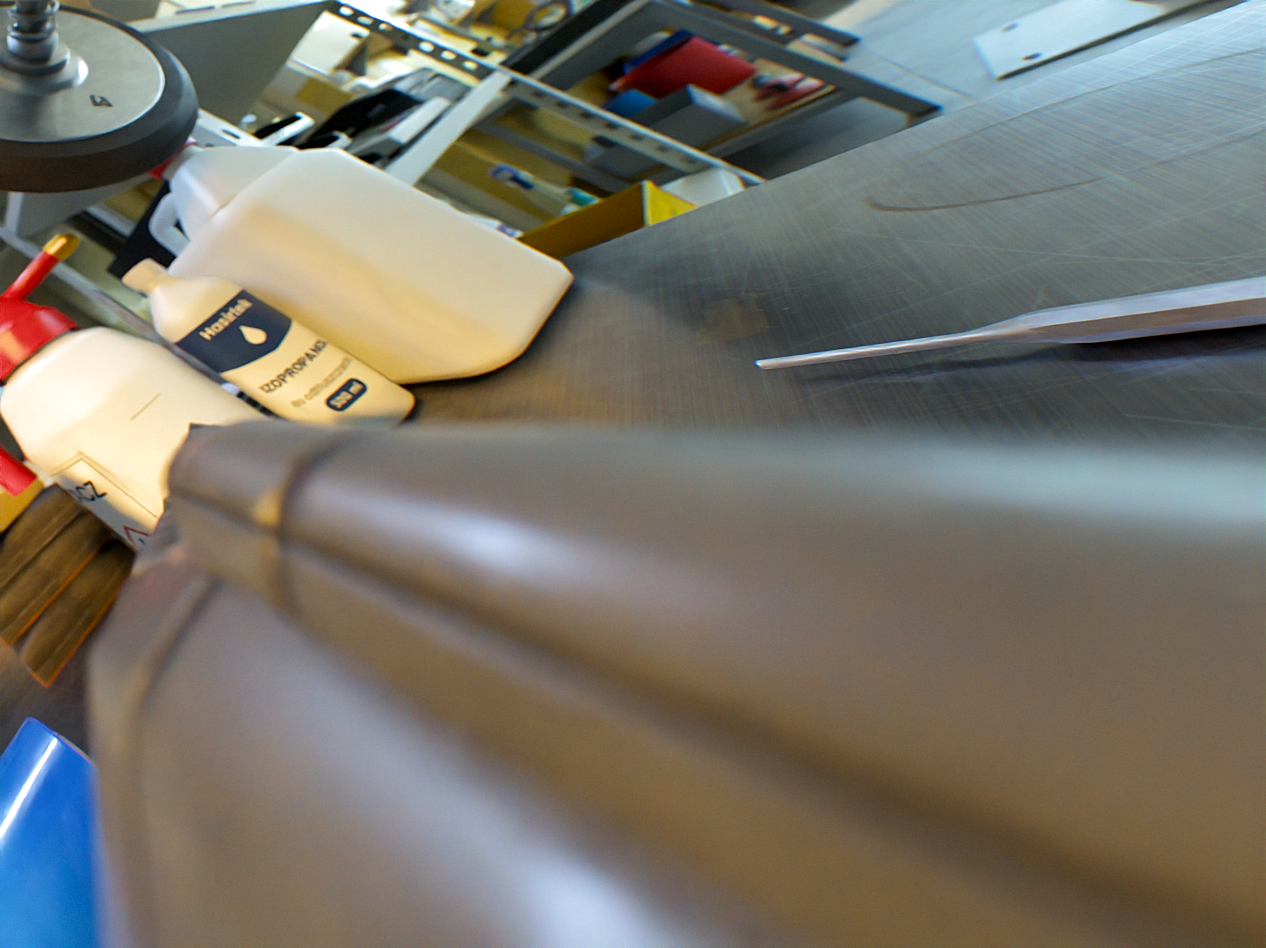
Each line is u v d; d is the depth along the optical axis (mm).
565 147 1977
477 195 1779
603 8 1343
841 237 164
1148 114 129
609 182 1616
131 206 1140
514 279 251
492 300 243
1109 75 147
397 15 2940
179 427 217
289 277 273
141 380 229
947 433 102
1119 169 123
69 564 331
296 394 269
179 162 320
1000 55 1134
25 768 138
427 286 243
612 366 187
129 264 716
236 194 280
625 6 1319
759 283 172
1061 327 98
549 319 247
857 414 116
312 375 268
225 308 284
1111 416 88
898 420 110
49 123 241
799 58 1208
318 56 2019
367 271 248
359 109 818
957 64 1227
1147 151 122
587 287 248
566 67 1482
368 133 742
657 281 213
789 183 208
